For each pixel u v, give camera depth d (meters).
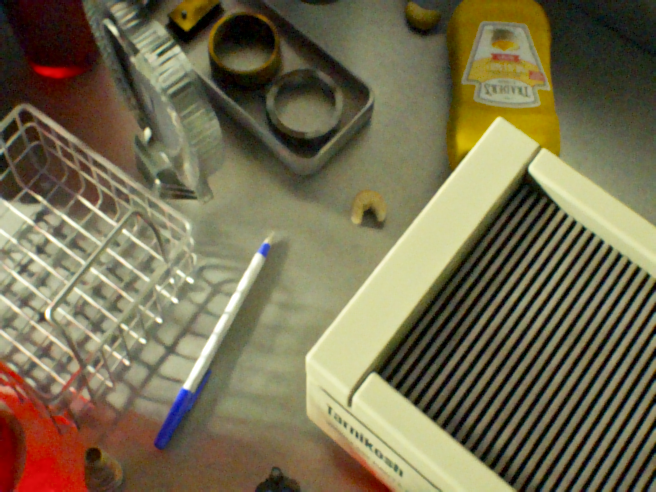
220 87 0.689
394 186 0.662
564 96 0.699
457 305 0.550
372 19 0.725
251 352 0.608
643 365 0.538
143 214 0.538
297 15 0.724
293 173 0.665
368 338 0.521
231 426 0.587
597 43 0.720
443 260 0.543
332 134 0.673
